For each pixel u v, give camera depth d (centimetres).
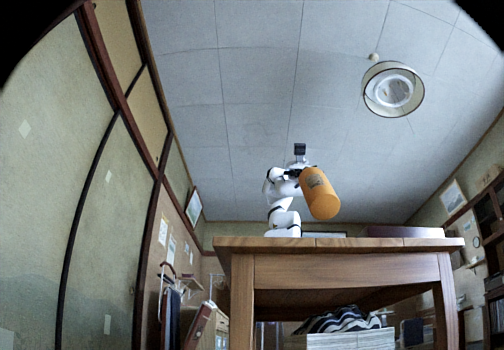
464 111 197.2
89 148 118.8
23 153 67.9
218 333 273.9
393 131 245.0
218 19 143.0
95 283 125.0
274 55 175.4
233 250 54.2
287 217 132.3
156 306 216.6
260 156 294.8
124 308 158.4
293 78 196.5
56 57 70.6
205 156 293.1
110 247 144.3
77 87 95.1
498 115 183.7
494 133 200.0
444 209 315.6
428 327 334.2
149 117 190.1
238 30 153.3
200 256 407.5
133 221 177.7
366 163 299.2
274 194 143.2
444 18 112.3
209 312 214.9
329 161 300.1
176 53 167.9
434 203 350.0
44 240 86.6
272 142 273.2
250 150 285.2
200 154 289.5
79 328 104.0
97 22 84.3
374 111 165.7
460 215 283.4
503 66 126.8
